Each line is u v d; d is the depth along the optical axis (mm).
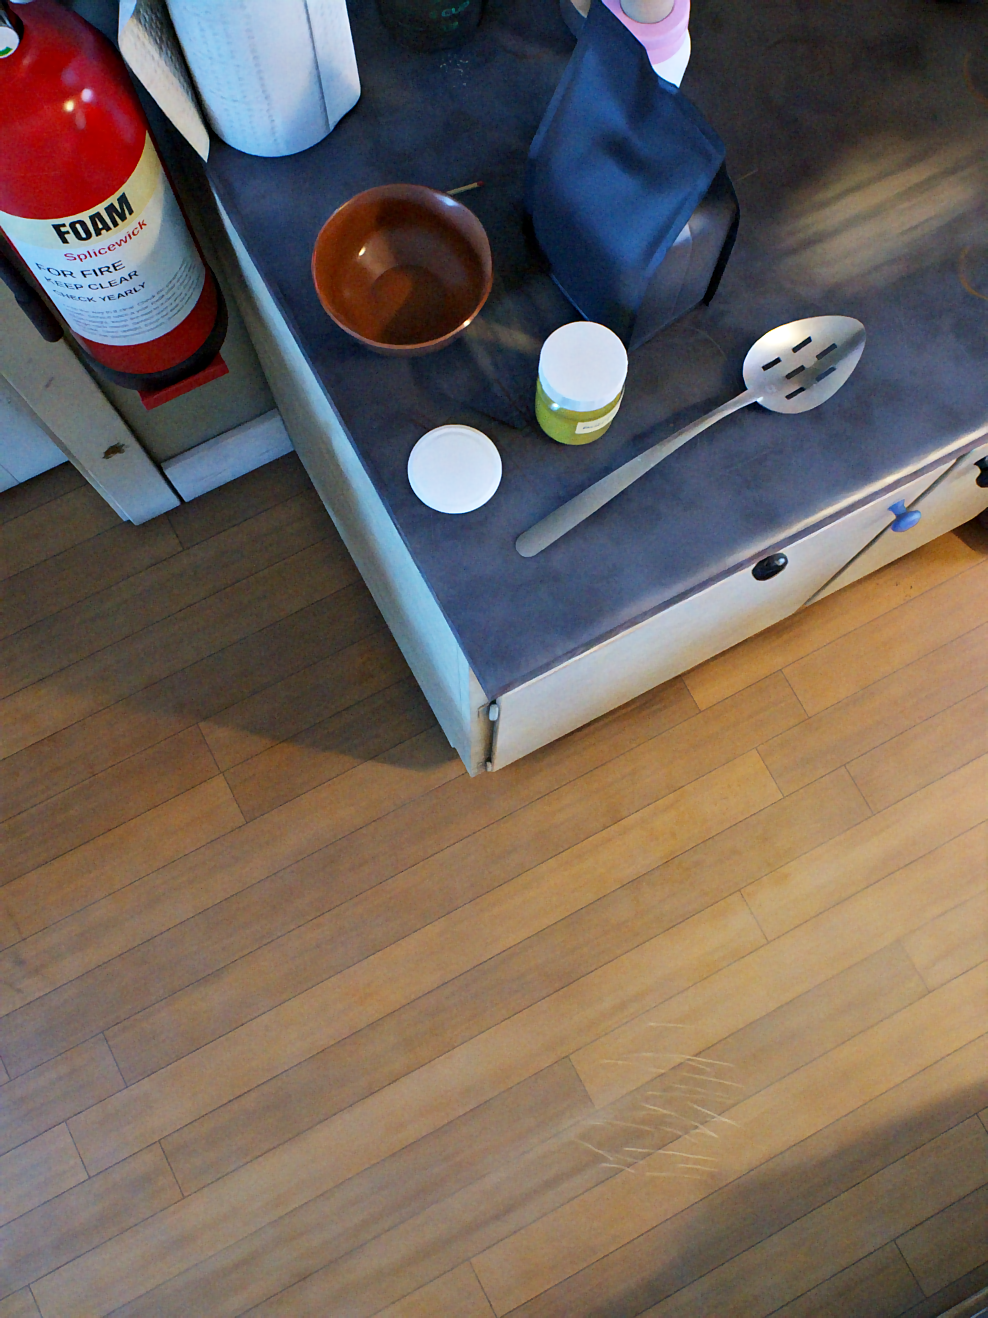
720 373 880
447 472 857
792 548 1087
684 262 779
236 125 882
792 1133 1618
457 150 917
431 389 875
